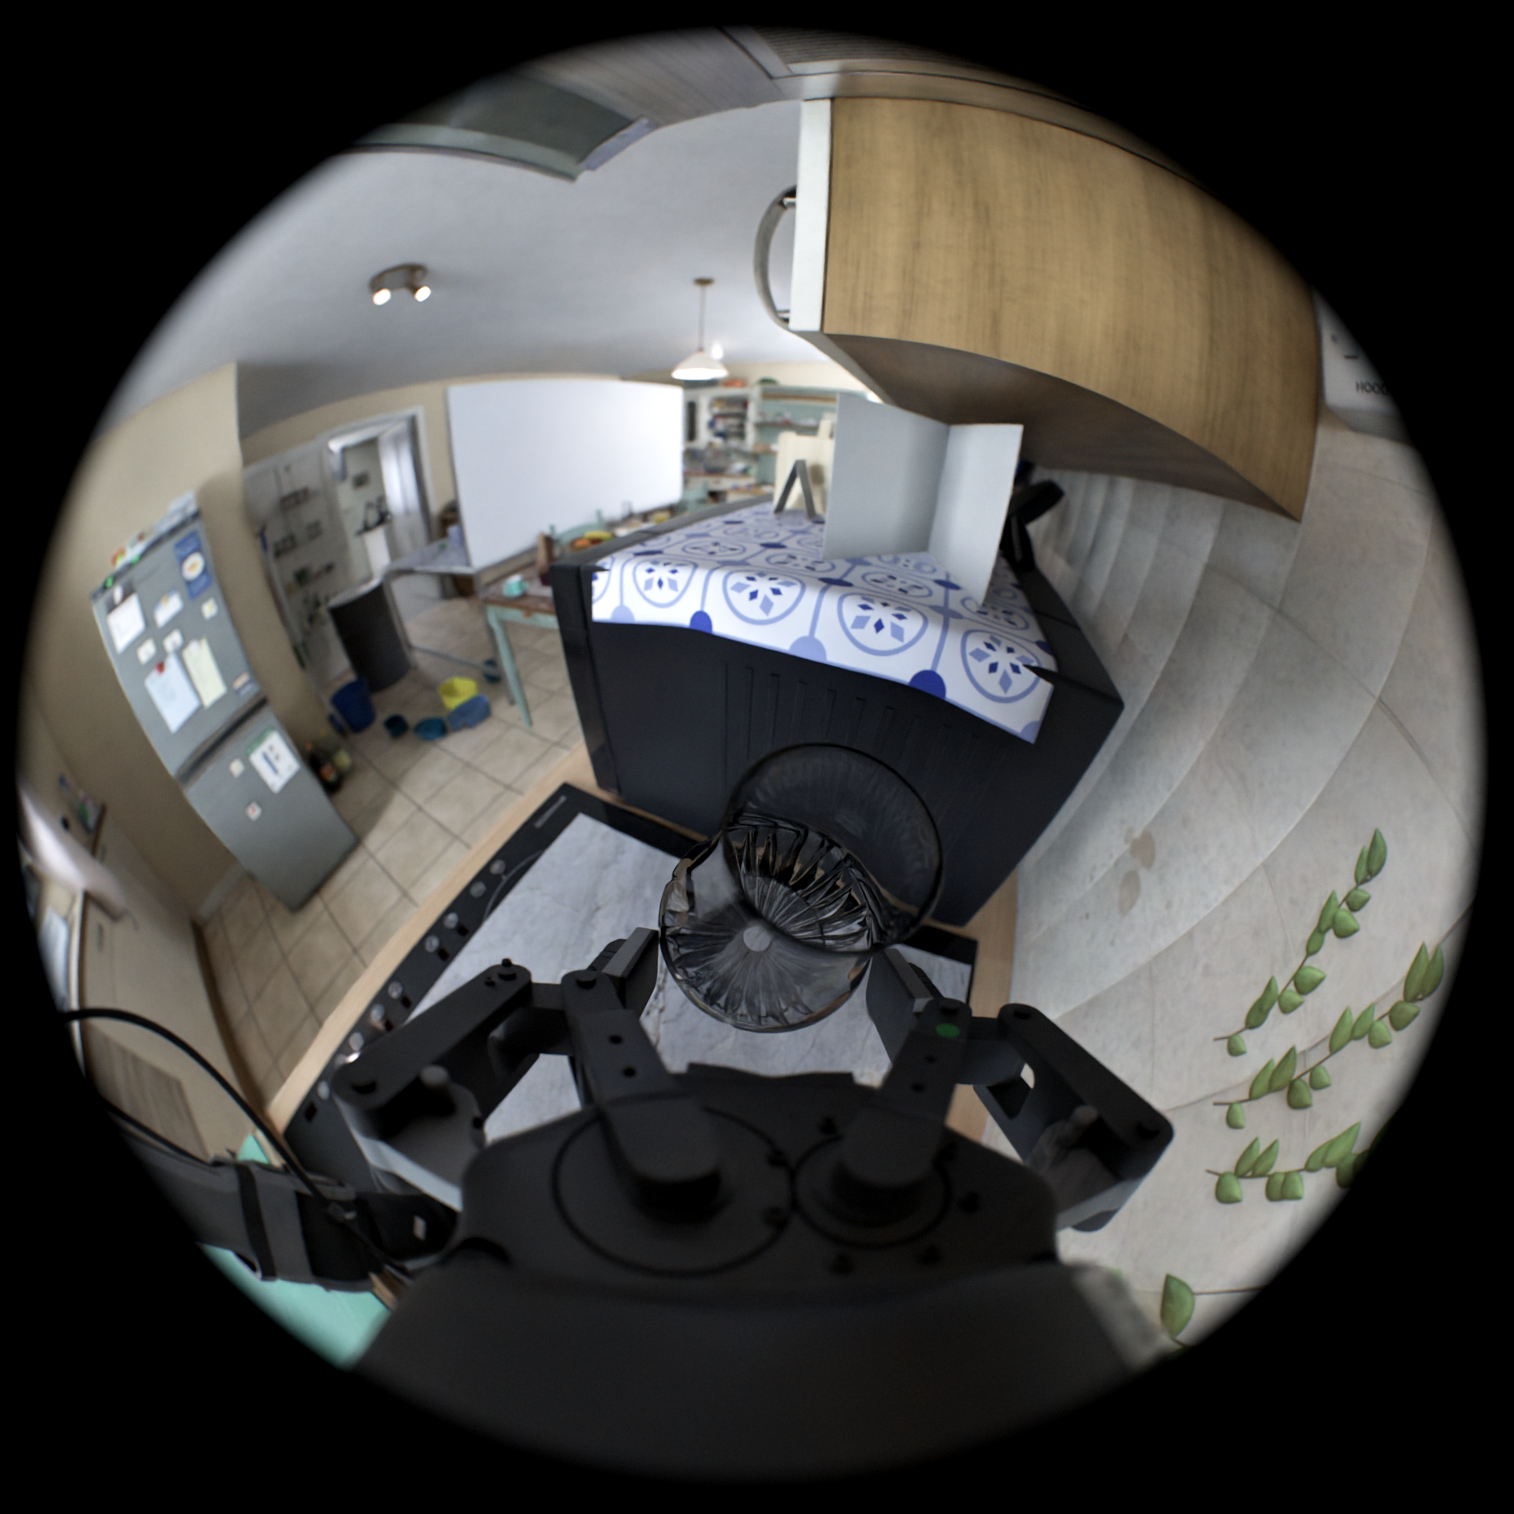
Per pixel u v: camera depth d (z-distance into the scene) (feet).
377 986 0.935
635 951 0.358
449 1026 0.183
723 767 1.208
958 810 0.958
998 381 0.513
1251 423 0.180
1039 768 0.793
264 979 2.566
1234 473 0.275
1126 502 0.979
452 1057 0.165
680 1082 0.191
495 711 6.955
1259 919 0.296
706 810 1.380
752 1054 0.968
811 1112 0.173
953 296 0.340
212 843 2.887
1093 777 1.083
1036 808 0.852
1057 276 0.226
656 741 1.269
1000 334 0.356
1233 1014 0.270
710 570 0.859
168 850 1.950
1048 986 0.910
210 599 1.610
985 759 0.844
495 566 5.641
